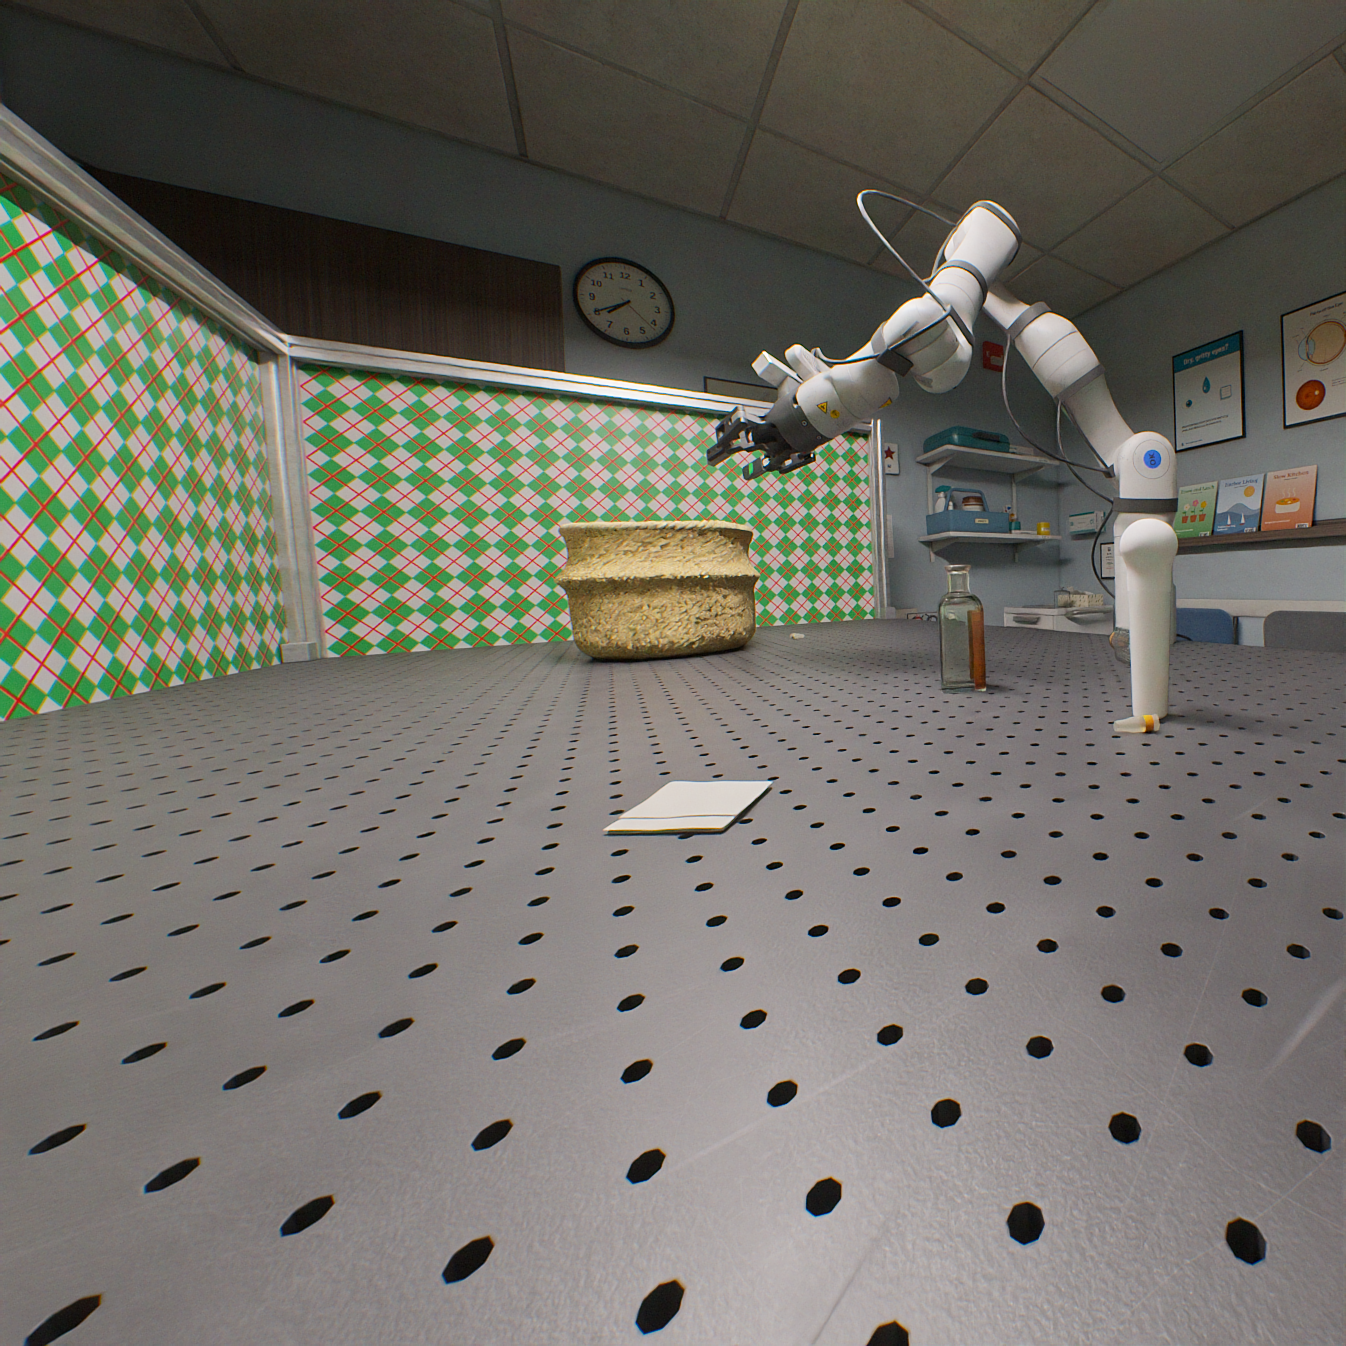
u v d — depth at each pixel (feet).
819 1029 0.398
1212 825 0.732
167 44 3.659
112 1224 0.242
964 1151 0.304
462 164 4.920
